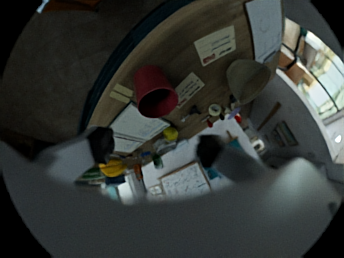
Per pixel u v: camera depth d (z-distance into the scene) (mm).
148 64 203
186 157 2157
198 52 217
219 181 1655
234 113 512
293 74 945
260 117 3188
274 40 203
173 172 2080
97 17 376
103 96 219
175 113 408
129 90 240
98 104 235
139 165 786
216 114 435
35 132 671
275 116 2038
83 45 509
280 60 1101
